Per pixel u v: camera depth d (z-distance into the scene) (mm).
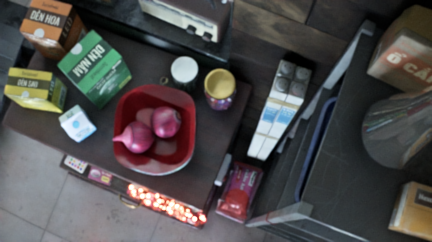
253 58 1264
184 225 2240
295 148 1452
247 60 1293
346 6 843
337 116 805
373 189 783
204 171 1386
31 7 1258
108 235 2224
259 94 1540
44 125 1402
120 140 1301
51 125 1402
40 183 2262
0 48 2181
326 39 997
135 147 1290
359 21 873
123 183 1972
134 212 2247
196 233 2234
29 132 1397
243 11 1025
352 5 831
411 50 678
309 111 1382
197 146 1398
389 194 782
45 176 2269
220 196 2267
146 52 1447
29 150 2290
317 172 787
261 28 1071
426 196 727
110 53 1267
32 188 2257
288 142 1760
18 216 2230
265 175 2289
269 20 1019
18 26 2196
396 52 705
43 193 2254
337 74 1053
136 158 1322
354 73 819
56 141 1394
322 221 773
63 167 1979
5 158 2281
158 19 1361
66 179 2268
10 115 1405
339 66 1009
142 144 1288
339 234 1093
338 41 984
